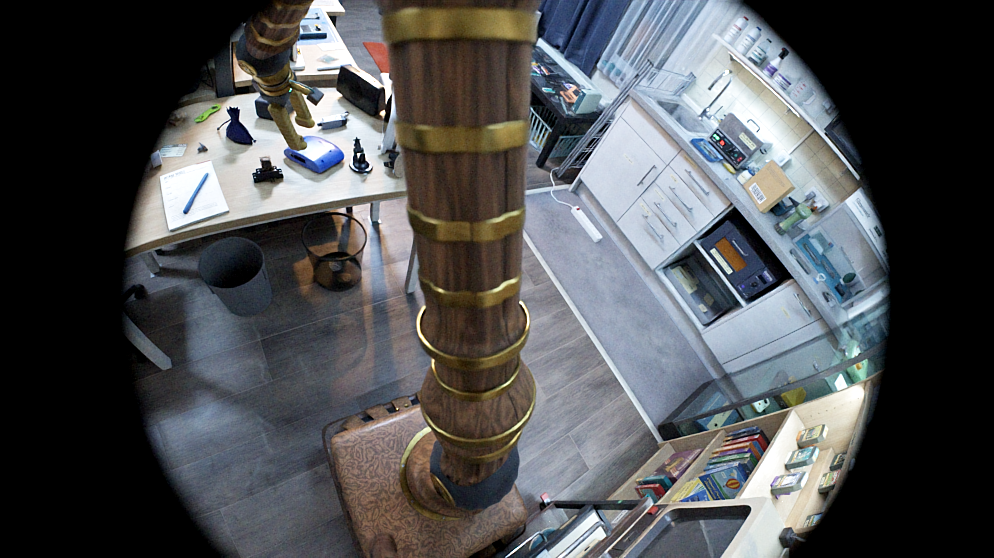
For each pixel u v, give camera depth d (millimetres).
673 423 1653
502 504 727
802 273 1477
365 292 1579
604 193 2319
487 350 292
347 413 1295
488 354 292
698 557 534
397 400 1060
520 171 220
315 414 1250
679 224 1952
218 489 1001
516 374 348
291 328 1375
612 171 2212
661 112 1829
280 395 1236
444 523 667
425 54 161
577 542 729
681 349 2144
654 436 1740
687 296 2104
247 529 977
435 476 494
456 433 345
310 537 1043
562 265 2139
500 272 254
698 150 1732
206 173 767
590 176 2370
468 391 329
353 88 1056
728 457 1180
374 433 711
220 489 1004
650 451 1686
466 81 168
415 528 645
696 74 2051
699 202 1814
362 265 1643
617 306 2129
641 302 2229
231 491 1016
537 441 1511
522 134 202
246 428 1135
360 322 1499
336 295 1520
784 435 1023
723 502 633
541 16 2723
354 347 1434
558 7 2576
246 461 1083
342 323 1467
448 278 248
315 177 901
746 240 1710
